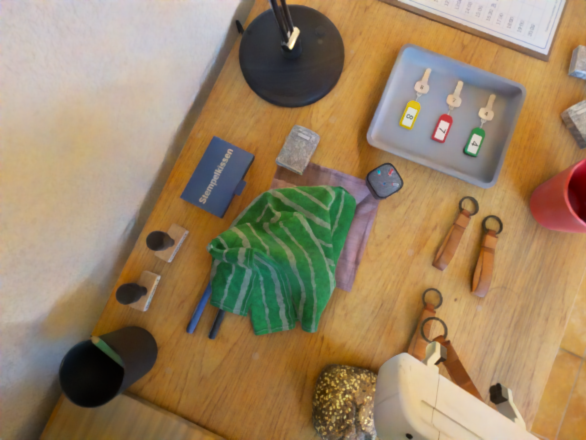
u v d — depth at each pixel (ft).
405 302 1.700
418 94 1.797
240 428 1.632
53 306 1.429
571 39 1.855
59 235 1.290
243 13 1.947
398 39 1.851
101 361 1.605
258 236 1.595
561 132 1.799
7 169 0.983
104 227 1.538
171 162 1.871
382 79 1.826
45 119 1.032
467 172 1.763
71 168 1.209
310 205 1.623
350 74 1.828
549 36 1.842
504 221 1.746
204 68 1.790
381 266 1.719
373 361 1.669
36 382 1.536
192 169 1.768
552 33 1.844
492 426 1.077
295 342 1.677
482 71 1.757
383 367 1.140
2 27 0.820
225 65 1.830
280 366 1.664
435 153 1.773
